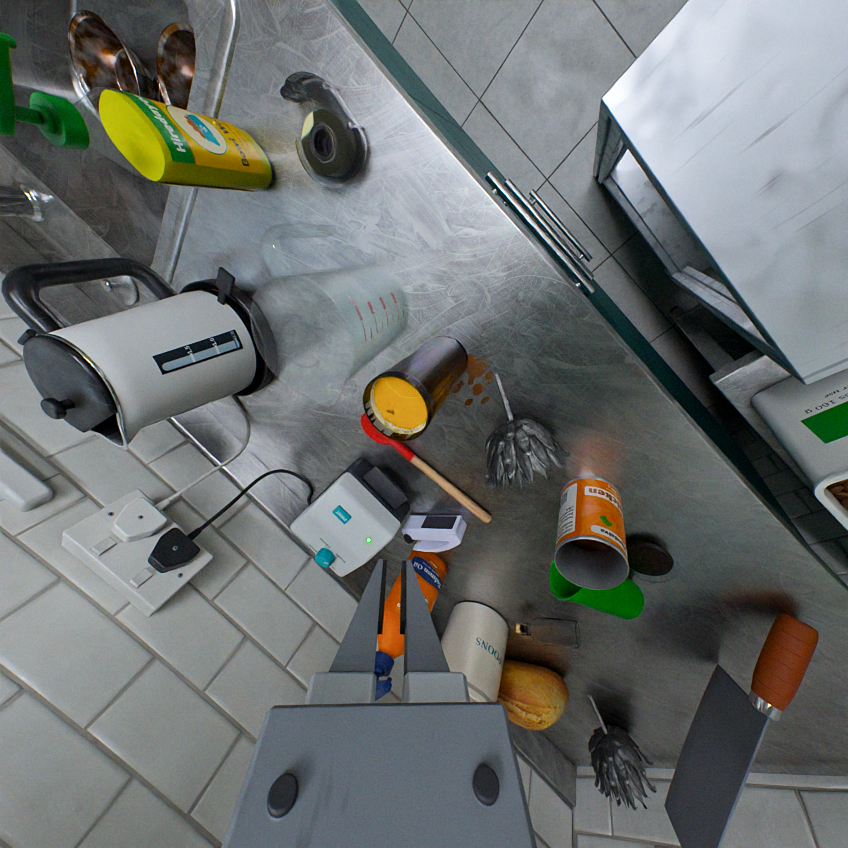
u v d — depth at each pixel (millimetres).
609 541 376
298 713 93
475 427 497
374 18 1081
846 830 502
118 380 391
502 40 1002
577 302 384
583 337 397
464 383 473
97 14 630
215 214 494
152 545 495
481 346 443
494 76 1039
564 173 1077
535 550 556
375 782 83
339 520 539
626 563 379
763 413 568
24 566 451
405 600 151
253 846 73
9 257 623
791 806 549
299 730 90
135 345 410
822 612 440
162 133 326
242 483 656
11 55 632
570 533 395
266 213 466
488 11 988
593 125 1009
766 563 437
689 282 839
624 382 402
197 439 648
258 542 629
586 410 432
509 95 1045
